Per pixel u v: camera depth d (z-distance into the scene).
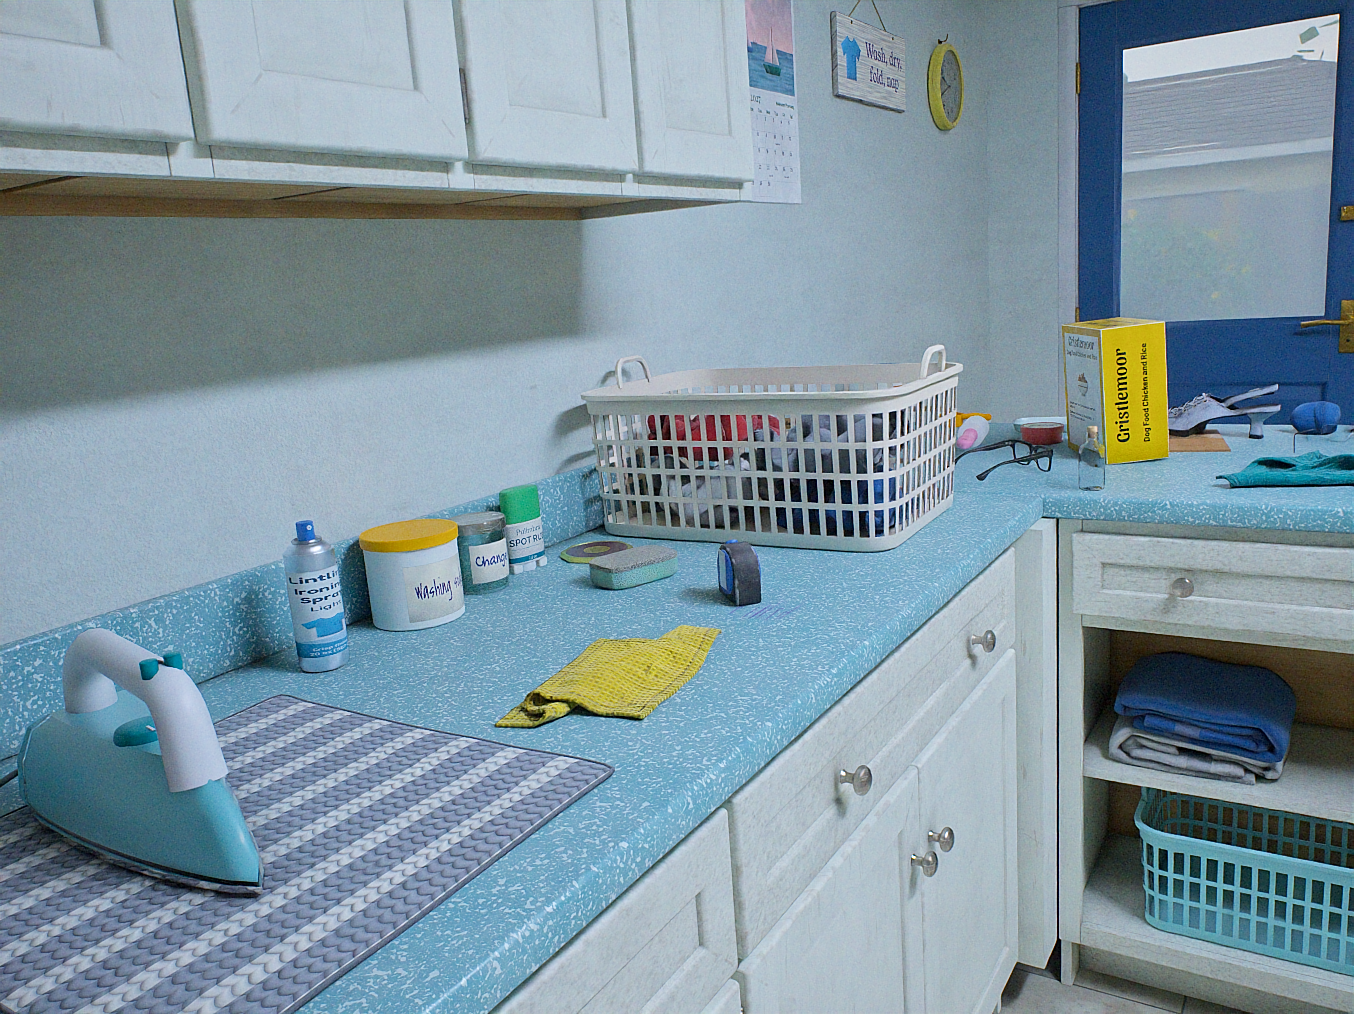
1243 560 1.569
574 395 1.693
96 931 0.676
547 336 1.630
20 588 0.999
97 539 1.058
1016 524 1.569
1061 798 1.817
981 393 3.532
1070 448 2.077
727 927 0.913
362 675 1.114
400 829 0.777
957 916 1.488
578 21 1.151
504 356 1.550
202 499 1.153
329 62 0.884
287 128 0.846
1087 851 1.965
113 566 1.073
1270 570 1.553
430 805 0.810
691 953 0.877
